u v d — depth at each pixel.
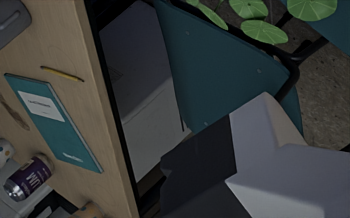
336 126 2.879
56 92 2.116
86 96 2.014
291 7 0.704
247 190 0.097
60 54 1.968
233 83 2.176
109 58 3.024
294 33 2.724
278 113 0.112
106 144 2.107
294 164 0.094
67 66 1.983
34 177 2.403
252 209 0.101
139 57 3.012
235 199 0.103
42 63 2.065
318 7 0.703
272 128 0.104
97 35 1.964
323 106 2.859
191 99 2.359
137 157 3.006
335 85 2.747
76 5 1.788
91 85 1.960
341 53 2.632
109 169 2.191
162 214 0.104
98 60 1.916
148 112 2.933
